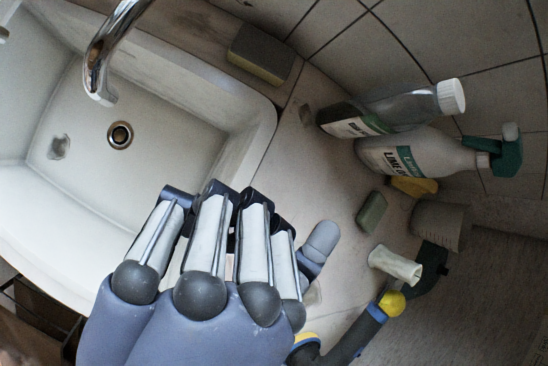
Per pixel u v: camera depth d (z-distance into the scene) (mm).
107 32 113
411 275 228
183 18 270
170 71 300
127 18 118
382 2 140
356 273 329
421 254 410
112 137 472
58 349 534
